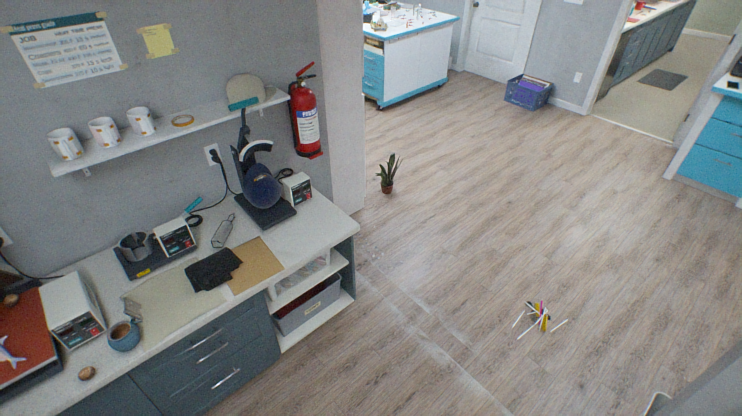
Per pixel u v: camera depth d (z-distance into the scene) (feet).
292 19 6.179
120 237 6.004
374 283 8.527
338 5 6.995
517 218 10.198
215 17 5.392
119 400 4.809
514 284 8.492
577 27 13.746
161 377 5.072
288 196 6.539
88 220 5.559
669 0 17.036
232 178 6.870
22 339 4.271
